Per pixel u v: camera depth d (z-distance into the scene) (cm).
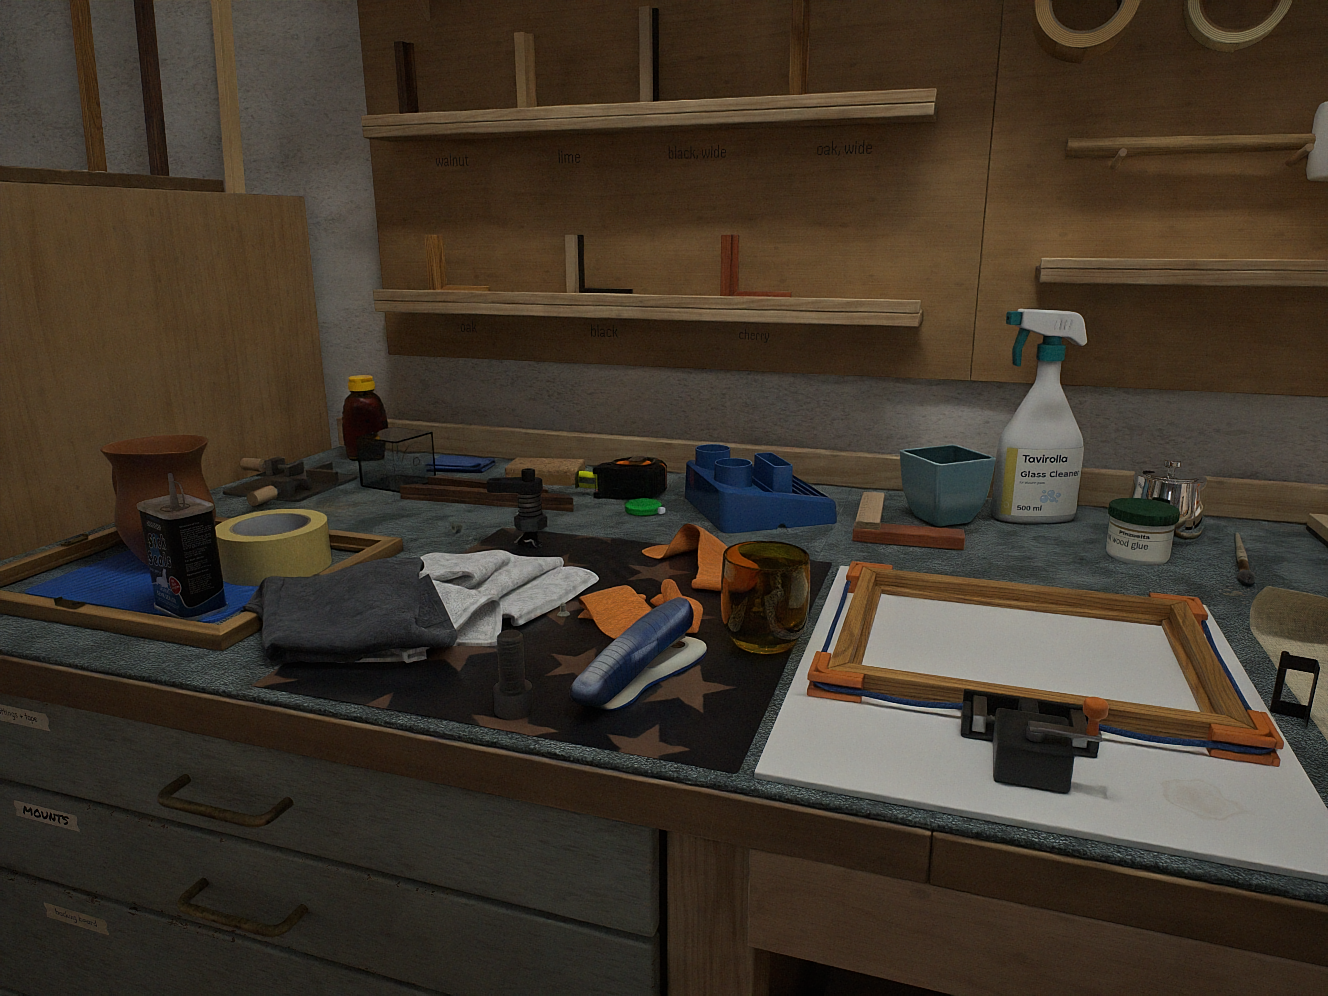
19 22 163.3
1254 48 107.1
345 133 148.9
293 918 78.7
